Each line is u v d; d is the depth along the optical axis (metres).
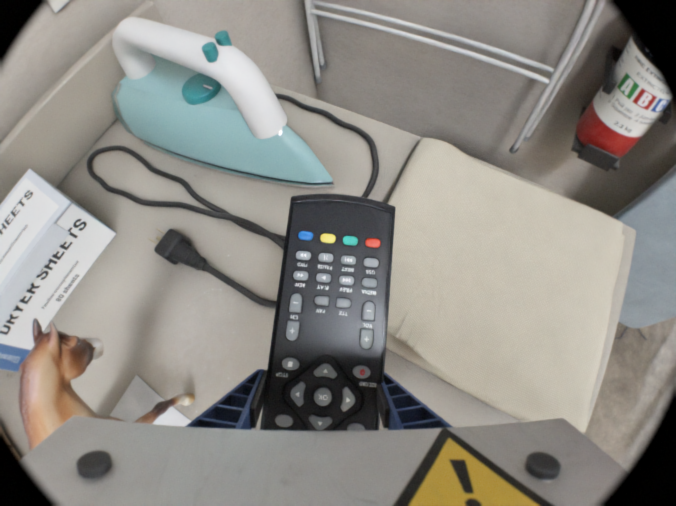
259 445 0.060
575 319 0.263
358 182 0.351
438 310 0.274
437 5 0.576
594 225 0.294
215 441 0.060
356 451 0.058
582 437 0.058
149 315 0.315
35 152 0.351
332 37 0.770
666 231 0.529
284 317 0.142
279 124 0.299
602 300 0.266
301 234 0.148
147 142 0.398
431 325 0.263
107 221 0.365
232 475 0.051
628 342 1.057
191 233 0.347
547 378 0.247
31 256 0.274
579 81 0.545
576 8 0.443
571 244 0.291
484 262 0.295
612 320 0.269
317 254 0.147
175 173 0.382
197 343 0.300
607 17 0.420
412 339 0.251
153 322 0.312
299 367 0.137
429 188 0.315
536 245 0.296
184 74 0.338
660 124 0.500
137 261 0.340
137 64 0.332
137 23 0.274
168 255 0.314
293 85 0.848
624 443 0.925
